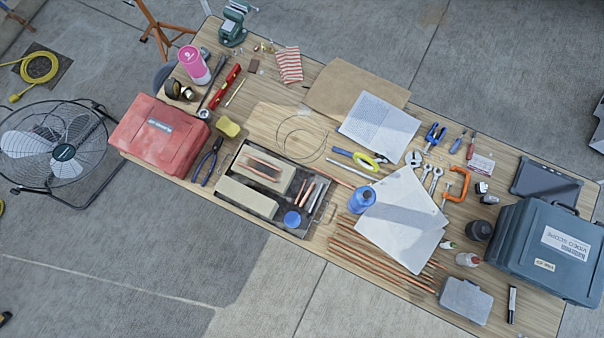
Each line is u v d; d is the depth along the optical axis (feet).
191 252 6.375
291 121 4.409
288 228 4.068
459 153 4.300
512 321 3.769
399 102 4.417
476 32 7.498
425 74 7.256
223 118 4.315
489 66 7.297
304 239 4.046
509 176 4.227
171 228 6.483
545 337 3.786
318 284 6.242
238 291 6.206
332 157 4.291
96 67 7.310
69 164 6.056
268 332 6.039
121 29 7.534
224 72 4.581
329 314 6.108
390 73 7.264
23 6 7.364
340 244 3.962
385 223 3.981
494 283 3.923
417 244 3.969
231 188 3.803
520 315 3.841
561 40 7.442
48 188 5.972
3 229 6.488
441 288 3.883
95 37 7.486
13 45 7.438
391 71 7.276
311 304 6.150
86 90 7.180
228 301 6.165
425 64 7.314
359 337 6.017
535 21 7.559
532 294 3.894
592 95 7.127
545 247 3.476
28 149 5.385
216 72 4.518
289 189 4.183
